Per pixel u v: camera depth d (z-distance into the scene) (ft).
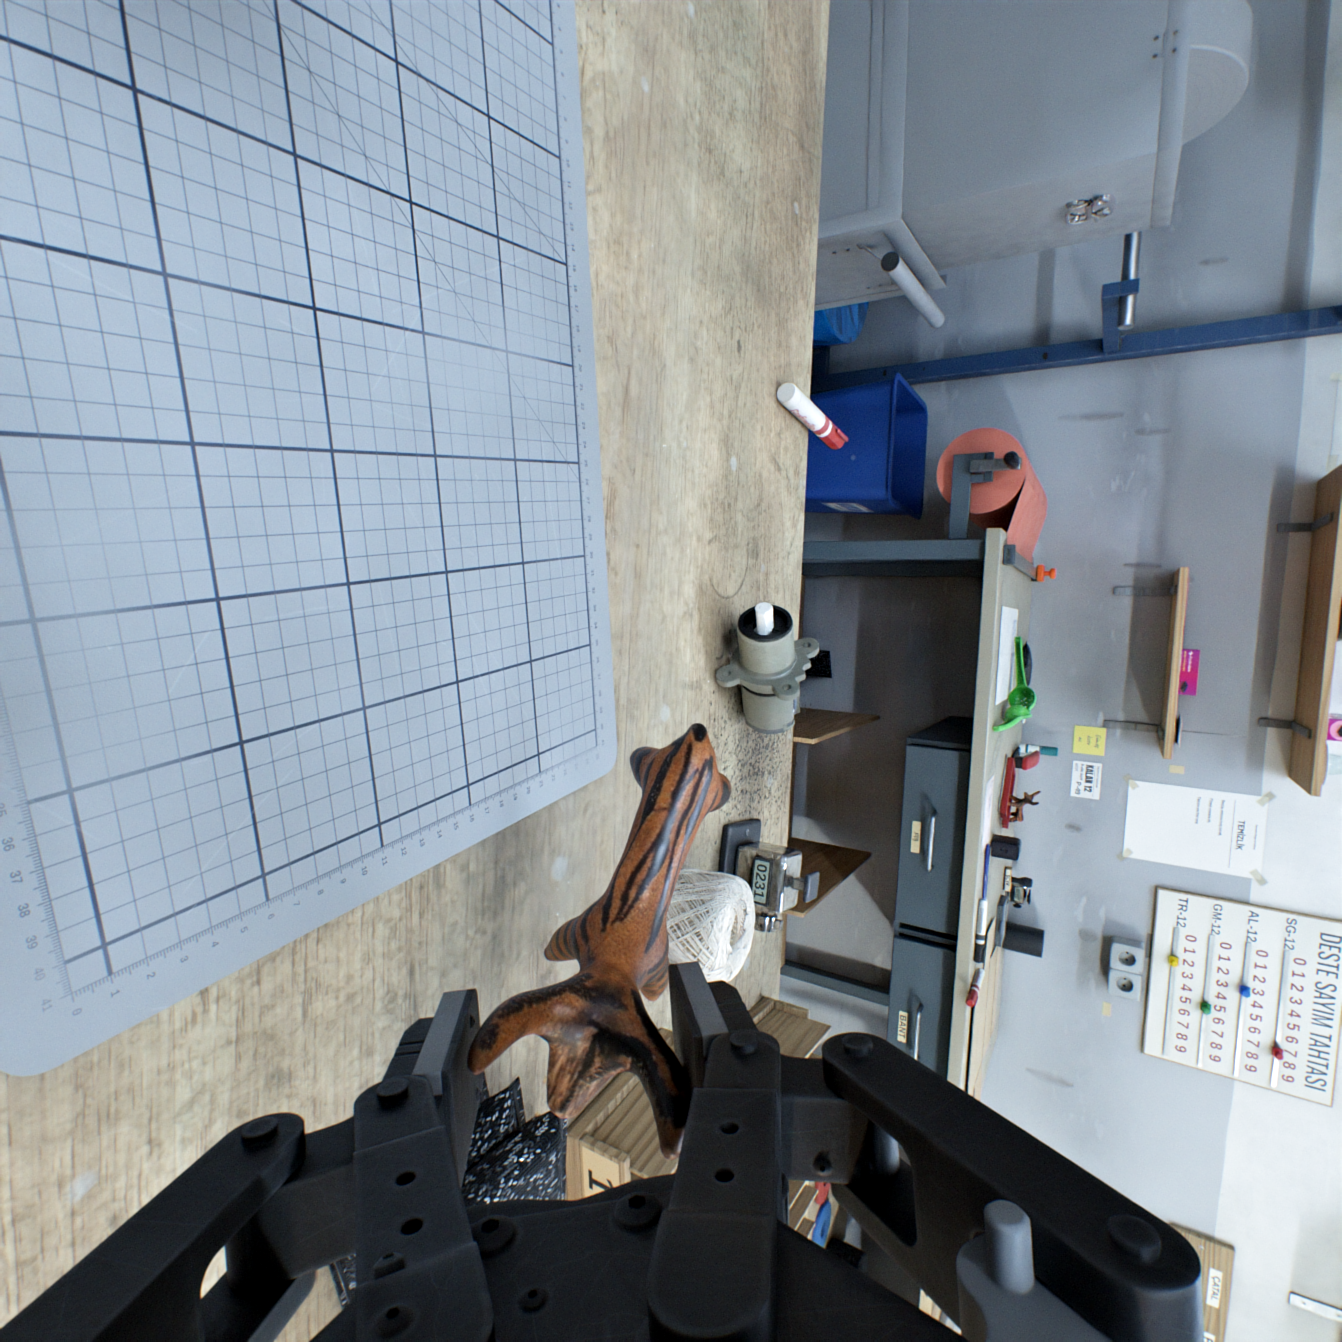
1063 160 3.185
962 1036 5.109
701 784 0.651
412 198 0.983
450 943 1.155
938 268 4.237
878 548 5.353
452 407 1.067
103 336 0.700
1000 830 5.998
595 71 1.306
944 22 3.350
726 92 1.707
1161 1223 0.274
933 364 7.060
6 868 0.664
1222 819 6.160
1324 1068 5.848
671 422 1.603
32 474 0.661
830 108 3.650
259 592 0.845
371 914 1.024
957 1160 0.316
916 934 5.449
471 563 1.120
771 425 2.045
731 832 1.944
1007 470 5.056
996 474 5.093
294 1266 0.354
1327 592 5.247
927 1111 0.349
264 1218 0.349
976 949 5.142
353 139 0.904
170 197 0.739
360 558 0.955
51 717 0.685
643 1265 0.276
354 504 0.942
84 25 0.670
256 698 0.850
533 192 1.175
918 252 3.929
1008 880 6.433
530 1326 0.253
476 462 1.114
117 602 0.724
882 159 3.545
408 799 1.048
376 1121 0.372
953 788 5.228
